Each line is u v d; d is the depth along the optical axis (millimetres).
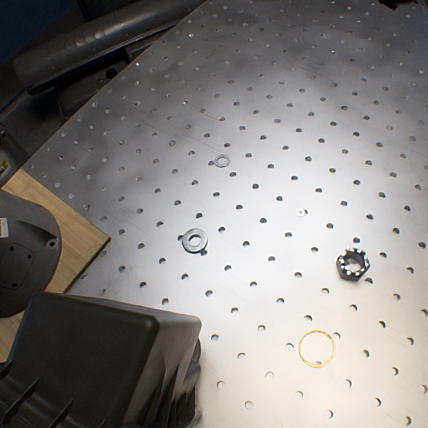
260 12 949
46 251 630
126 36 1577
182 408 426
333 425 477
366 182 653
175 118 794
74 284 641
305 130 729
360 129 712
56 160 791
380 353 514
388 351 513
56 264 647
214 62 867
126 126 806
